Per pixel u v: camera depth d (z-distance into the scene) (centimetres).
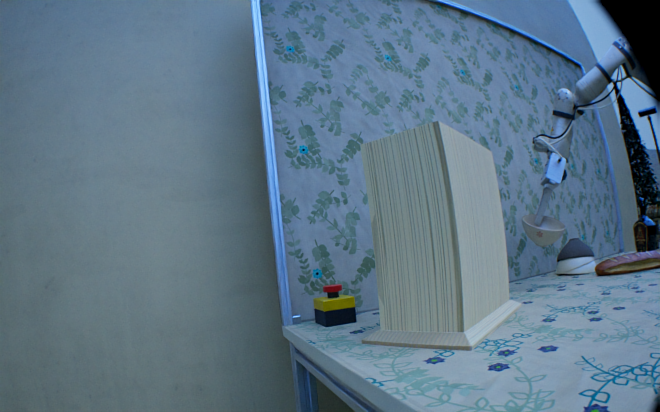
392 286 54.0
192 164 93.9
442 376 35.3
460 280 45.4
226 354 93.8
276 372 96.7
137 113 90.7
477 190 52.9
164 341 90.2
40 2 81.9
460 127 95.7
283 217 83.1
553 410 20.6
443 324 47.6
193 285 92.7
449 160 46.3
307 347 62.4
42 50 83.1
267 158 80.9
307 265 83.8
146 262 90.1
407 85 92.4
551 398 22.7
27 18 80.9
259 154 98.2
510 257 97.8
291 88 84.9
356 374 41.8
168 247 91.7
